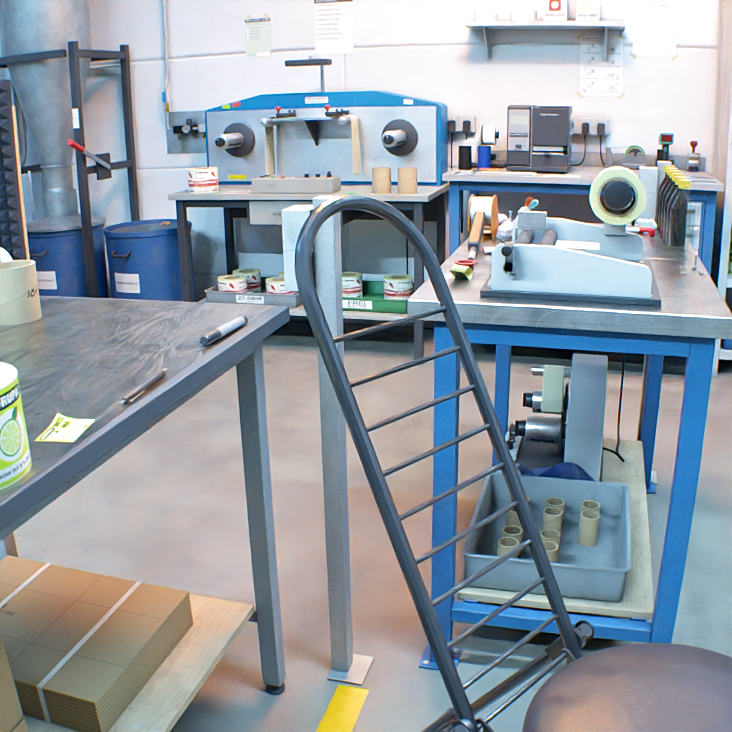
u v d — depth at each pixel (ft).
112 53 14.060
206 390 11.874
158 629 4.788
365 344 13.932
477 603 5.881
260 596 5.412
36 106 13.644
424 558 3.422
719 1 11.757
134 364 3.941
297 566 7.337
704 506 8.164
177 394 3.696
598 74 12.679
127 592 5.139
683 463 4.995
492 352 13.378
